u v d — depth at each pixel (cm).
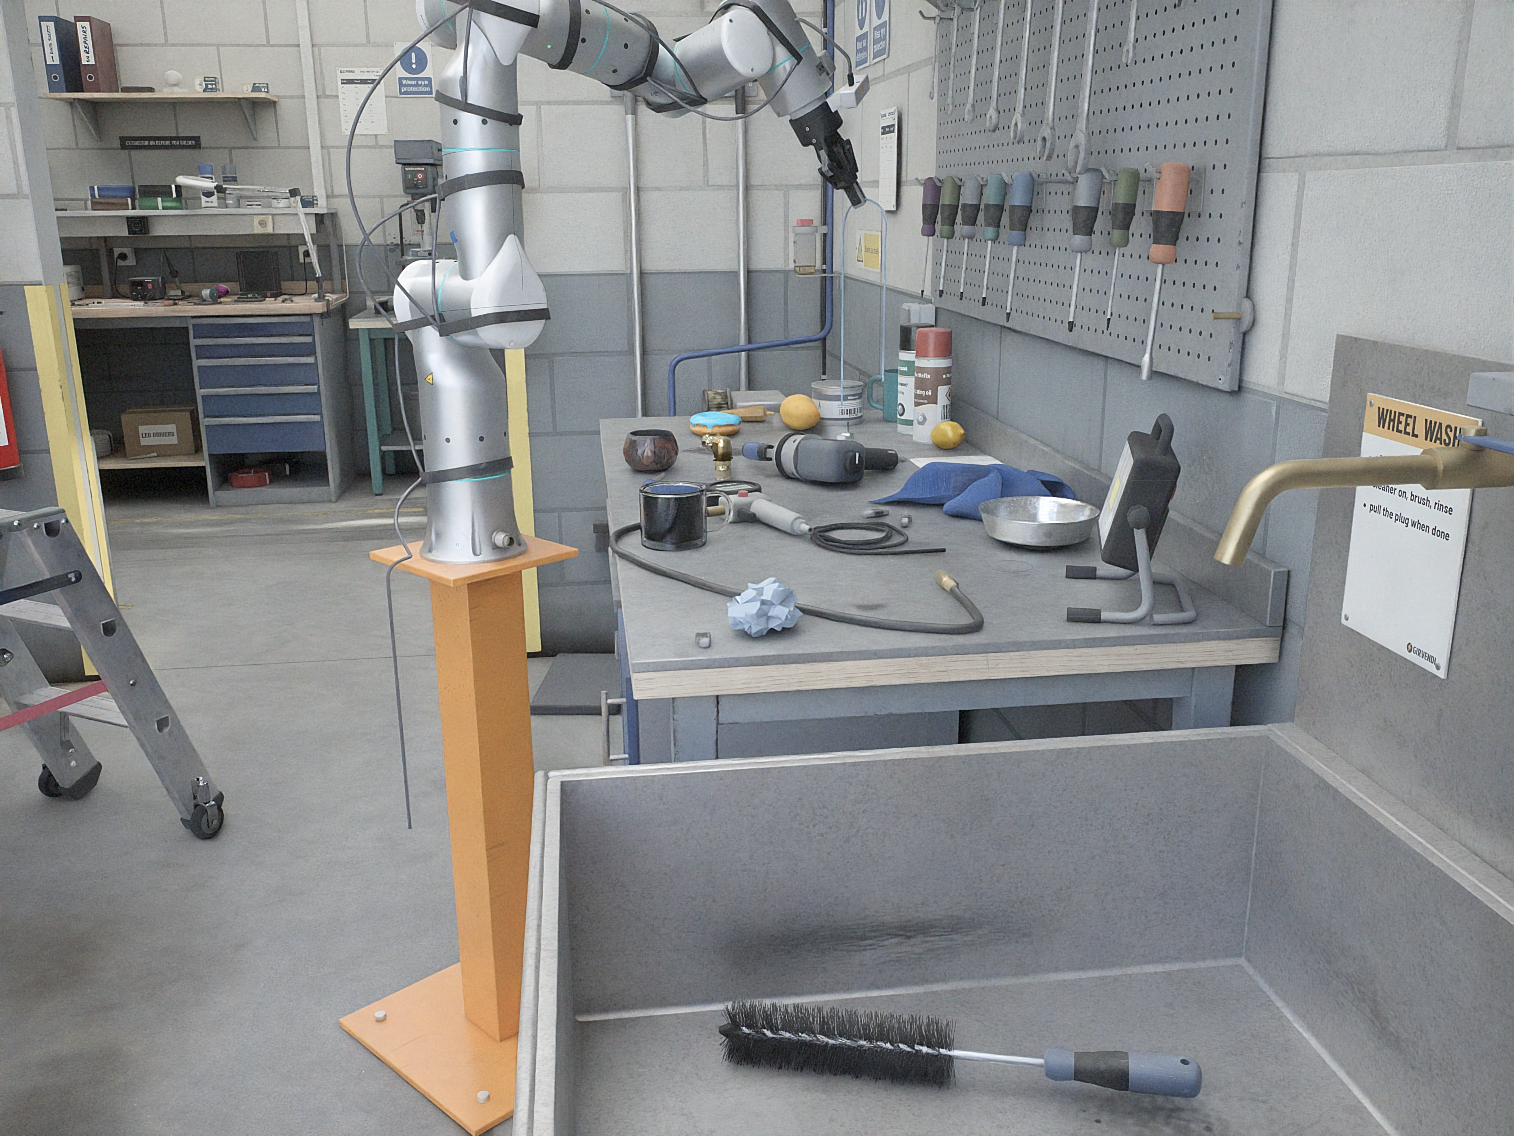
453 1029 217.0
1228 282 138.6
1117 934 131.5
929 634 132.6
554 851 106.2
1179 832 129.2
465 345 186.4
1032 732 213.6
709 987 127.1
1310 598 126.0
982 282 222.2
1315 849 119.7
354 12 610.2
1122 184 154.1
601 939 124.2
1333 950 117.6
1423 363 107.5
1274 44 131.1
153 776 317.6
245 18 605.0
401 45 616.0
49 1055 213.8
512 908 210.2
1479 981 98.1
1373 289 116.7
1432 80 107.5
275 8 605.5
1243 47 133.3
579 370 375.9
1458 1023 100.7
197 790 283.1
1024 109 197.9
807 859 124.7
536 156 358.9
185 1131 195.9
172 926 251.5
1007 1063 114.7
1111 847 128.7
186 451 614.9
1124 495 133.0
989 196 202.2
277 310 574.1
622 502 191.8
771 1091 115.4
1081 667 132.3
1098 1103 113.4
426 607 447.2
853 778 123.1
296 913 255.6
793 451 201.8
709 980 126.9
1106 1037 122.3
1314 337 126.4
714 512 178.0
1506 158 99.7
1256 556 137.0
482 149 174.7
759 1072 117.9
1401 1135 108.5
